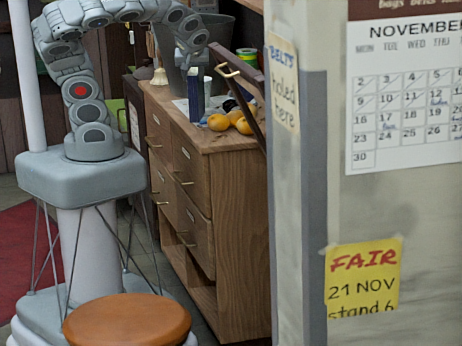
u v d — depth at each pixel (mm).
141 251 4183
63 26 2697
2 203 4738
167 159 3511
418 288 1812
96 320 2793
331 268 1738
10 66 4903
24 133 5070
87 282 3160
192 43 2975
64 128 5112
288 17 1616
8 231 4409
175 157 3381
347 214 1707
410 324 1842
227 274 3193
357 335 1821
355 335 1820
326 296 1764
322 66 1580
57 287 3096
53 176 2954
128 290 3340
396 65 1609
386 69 1608
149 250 4188
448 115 1673
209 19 3512
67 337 2757
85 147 2990
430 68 1627
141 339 2697
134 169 3049
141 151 4127
